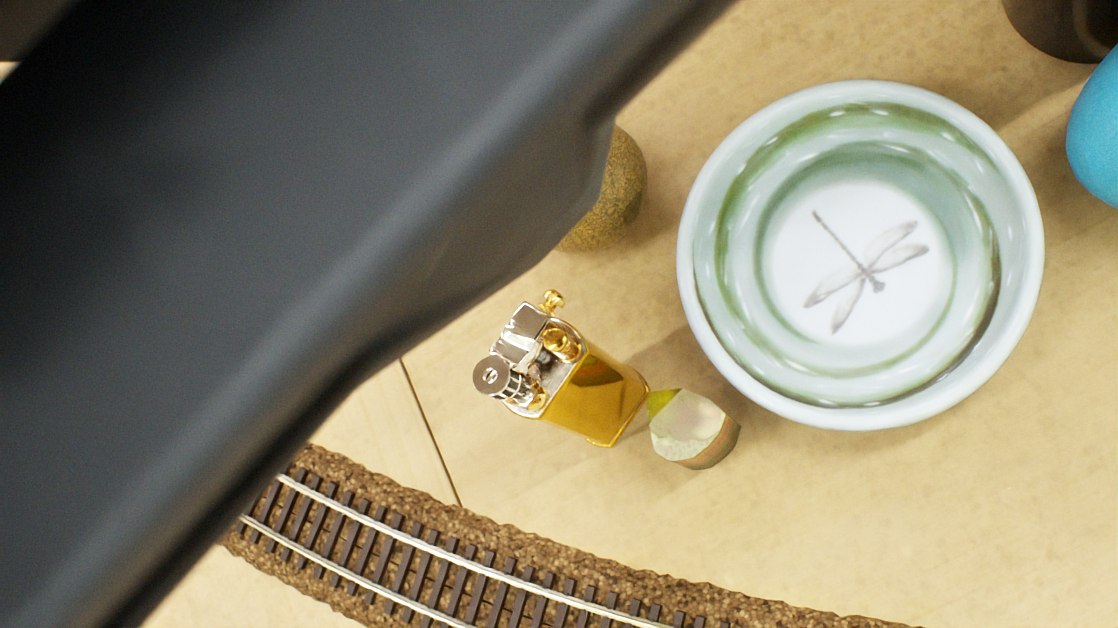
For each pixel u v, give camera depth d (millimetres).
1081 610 254
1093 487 259
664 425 269
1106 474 258
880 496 277
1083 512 258
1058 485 262
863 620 270
